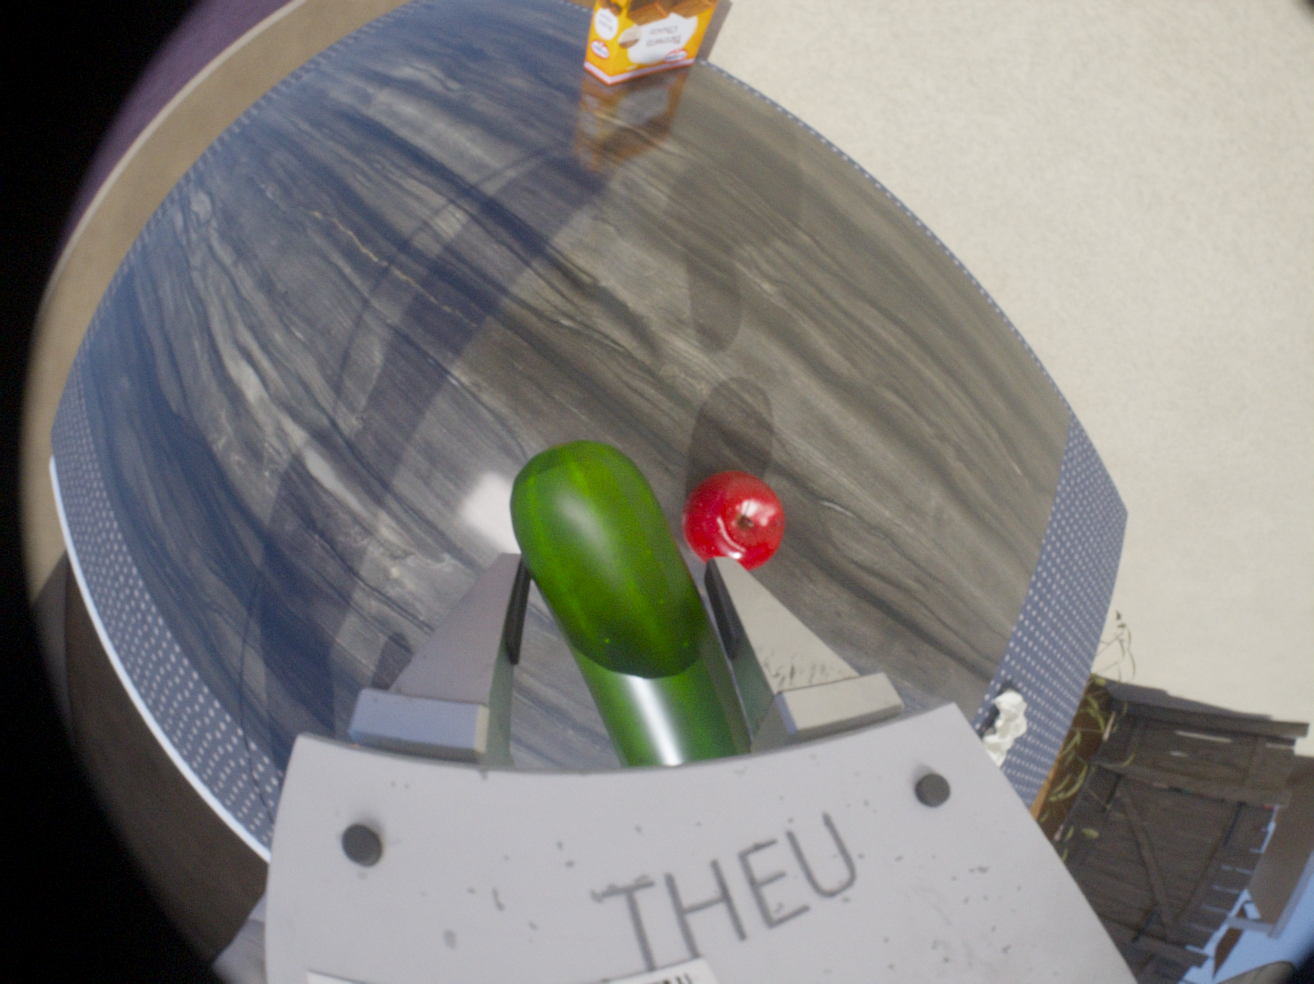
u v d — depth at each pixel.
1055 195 0.431
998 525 0.500
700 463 0.360
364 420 0.252
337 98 0.209
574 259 0.336
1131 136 0.272
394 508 0.258
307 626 0.207
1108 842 1.404
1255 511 0.504
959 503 0.473
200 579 0.147
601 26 0.285
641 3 0.256
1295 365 0.268
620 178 0.360
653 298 0.361
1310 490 0.337
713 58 0.493
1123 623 1.213
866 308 0.454
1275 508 0.447
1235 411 0.432
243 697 0.152
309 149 0.204
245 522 0.186
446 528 0.275
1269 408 0.359
